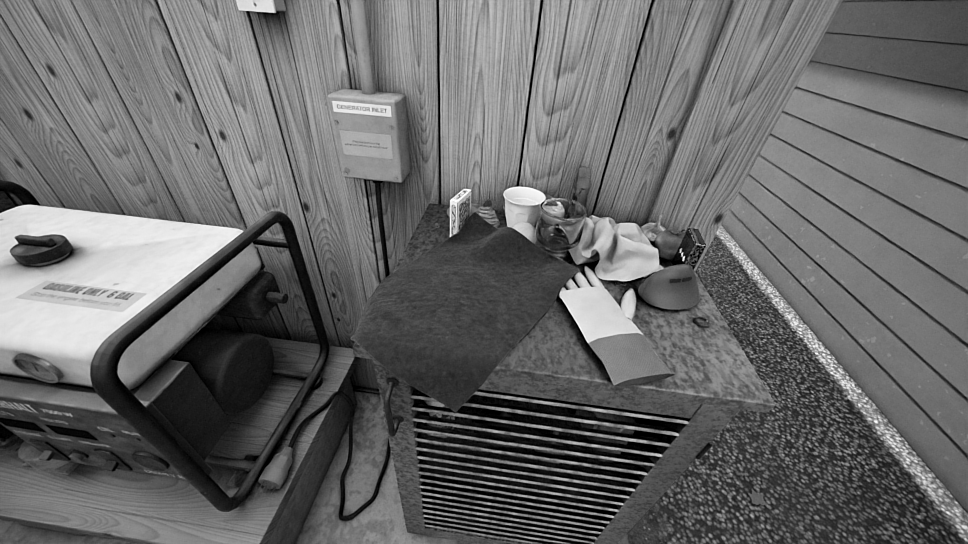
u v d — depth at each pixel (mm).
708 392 486
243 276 842
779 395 1569
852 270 1732
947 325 1340
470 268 671
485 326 553
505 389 554
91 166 959
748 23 604
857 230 1731
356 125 731
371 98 700
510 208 731
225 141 869
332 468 1219
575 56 676
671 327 583
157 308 565
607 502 750
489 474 744
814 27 597
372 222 959
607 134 753
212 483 725
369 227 971
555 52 676
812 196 2014
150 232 804
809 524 1169
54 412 607
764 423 1455
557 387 535
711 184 774
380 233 901
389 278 635
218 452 948
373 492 1168
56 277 667
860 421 1489
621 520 797
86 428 632
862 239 1701
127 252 740
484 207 739
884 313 1564
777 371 1677
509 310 587
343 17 683
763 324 1933
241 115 825
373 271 1066
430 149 818
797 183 2132
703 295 656
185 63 770
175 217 1032
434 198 893
